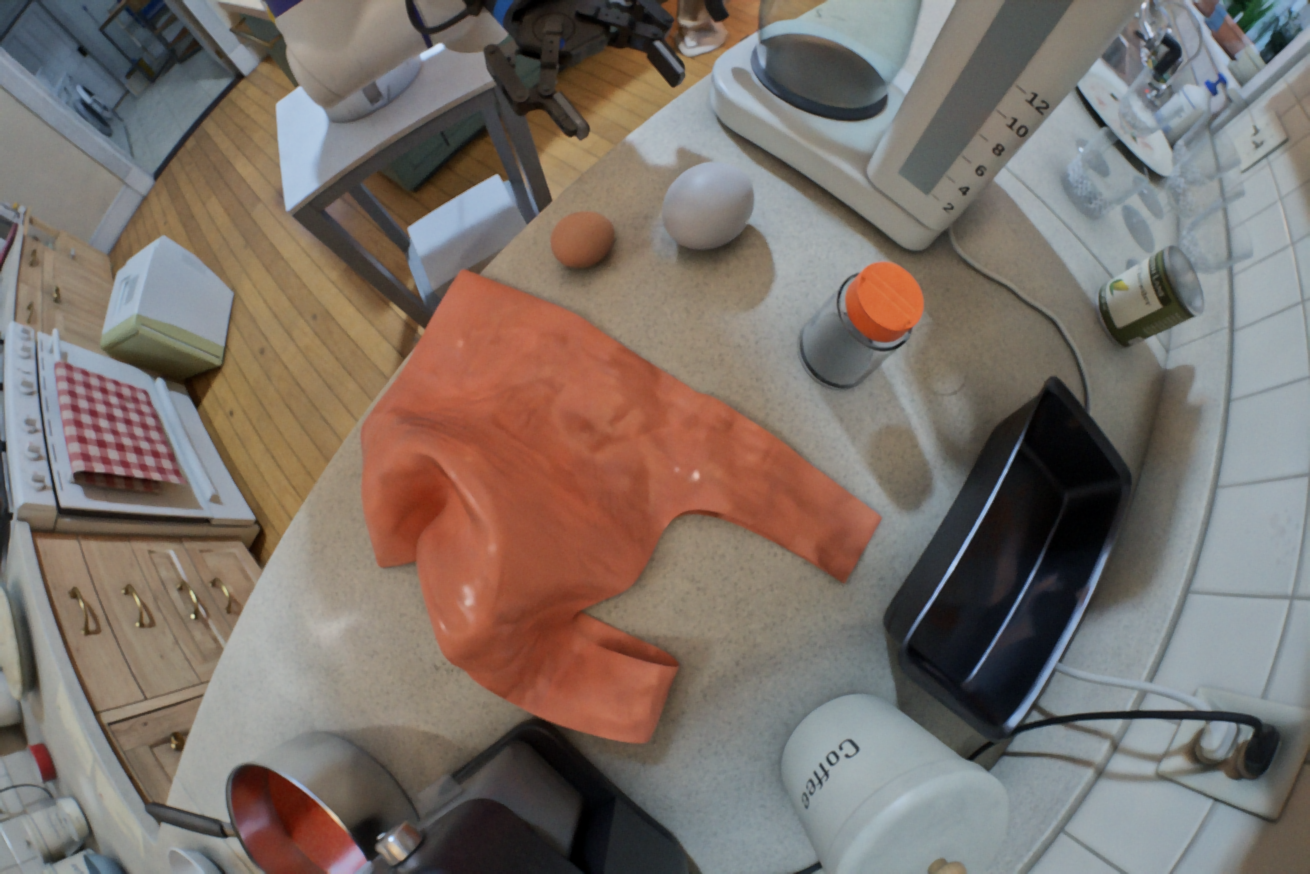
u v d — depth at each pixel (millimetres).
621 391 326
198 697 587
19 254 487
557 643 302
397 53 323
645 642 310
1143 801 140
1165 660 198
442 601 260
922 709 299
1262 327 199
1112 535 252
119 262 1441
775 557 320
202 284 1166
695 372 340
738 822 288
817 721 283
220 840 262
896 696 302
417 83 571
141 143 1634
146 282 887
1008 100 175
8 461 343
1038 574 304
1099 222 370
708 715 303
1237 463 203
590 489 312
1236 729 101
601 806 275
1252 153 205
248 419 1277
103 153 1047
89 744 262
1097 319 350
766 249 355
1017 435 275
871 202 330
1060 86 143
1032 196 371
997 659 288
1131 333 317
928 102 217
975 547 316
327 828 256
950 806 159
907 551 319
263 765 212
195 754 281
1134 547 287
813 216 360
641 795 292
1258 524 159
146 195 1513
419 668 307
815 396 337
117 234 1454
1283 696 77
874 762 207
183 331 1089
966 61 174
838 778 215
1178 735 145
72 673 308
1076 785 196
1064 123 397
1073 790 195
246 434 1269
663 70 295
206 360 1217
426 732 299
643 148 372
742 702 304
